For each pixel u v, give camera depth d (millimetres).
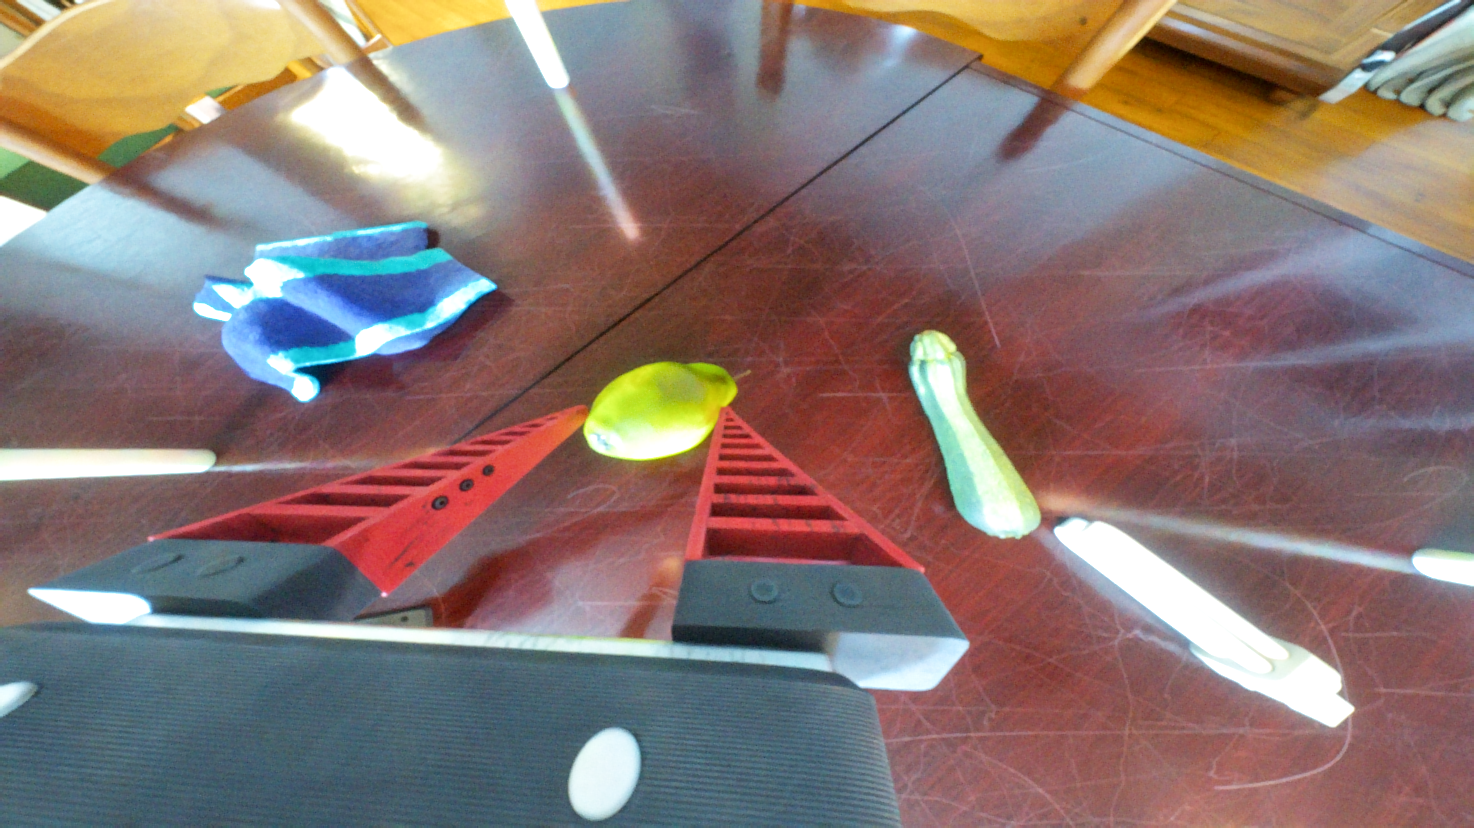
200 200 311
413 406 253
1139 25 262
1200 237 246
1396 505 202
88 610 54
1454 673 183
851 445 228
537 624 215
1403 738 178
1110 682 191
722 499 72
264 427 257
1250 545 202
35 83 305
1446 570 186
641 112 303
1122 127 271
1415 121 1086
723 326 253
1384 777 175
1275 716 183
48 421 269
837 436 230
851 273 256
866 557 61
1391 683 183
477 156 303
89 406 270
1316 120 1108
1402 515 200
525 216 286
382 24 1482
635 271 268
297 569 54
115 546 243
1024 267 249
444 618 219
